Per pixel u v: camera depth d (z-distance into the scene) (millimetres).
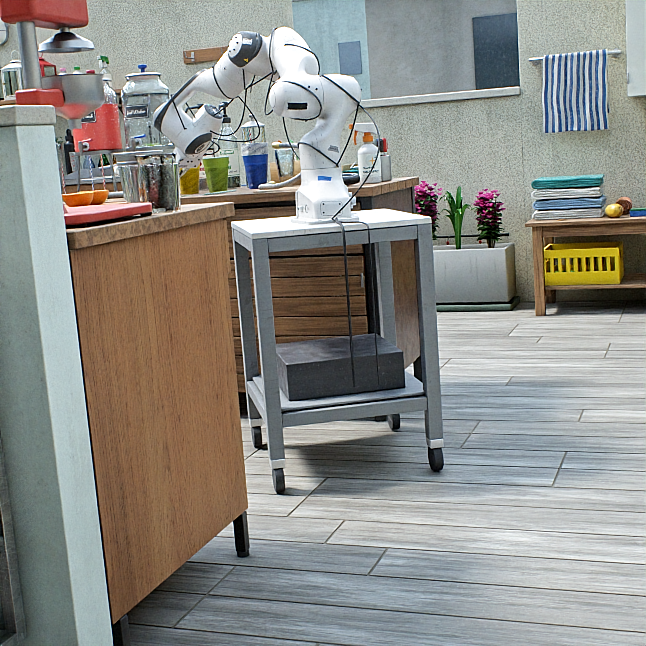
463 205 5481
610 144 5179
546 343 4371
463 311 5292
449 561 2215
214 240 2191
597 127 5109
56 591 1698
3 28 6155
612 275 4917
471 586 2085
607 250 4904
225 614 2041
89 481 1737
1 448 1657
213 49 5770
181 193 3668
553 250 4988
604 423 3146
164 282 1986
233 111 5815
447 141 5447
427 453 2979
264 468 2951
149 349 1930
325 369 2784
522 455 2896
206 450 2145
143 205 1926
